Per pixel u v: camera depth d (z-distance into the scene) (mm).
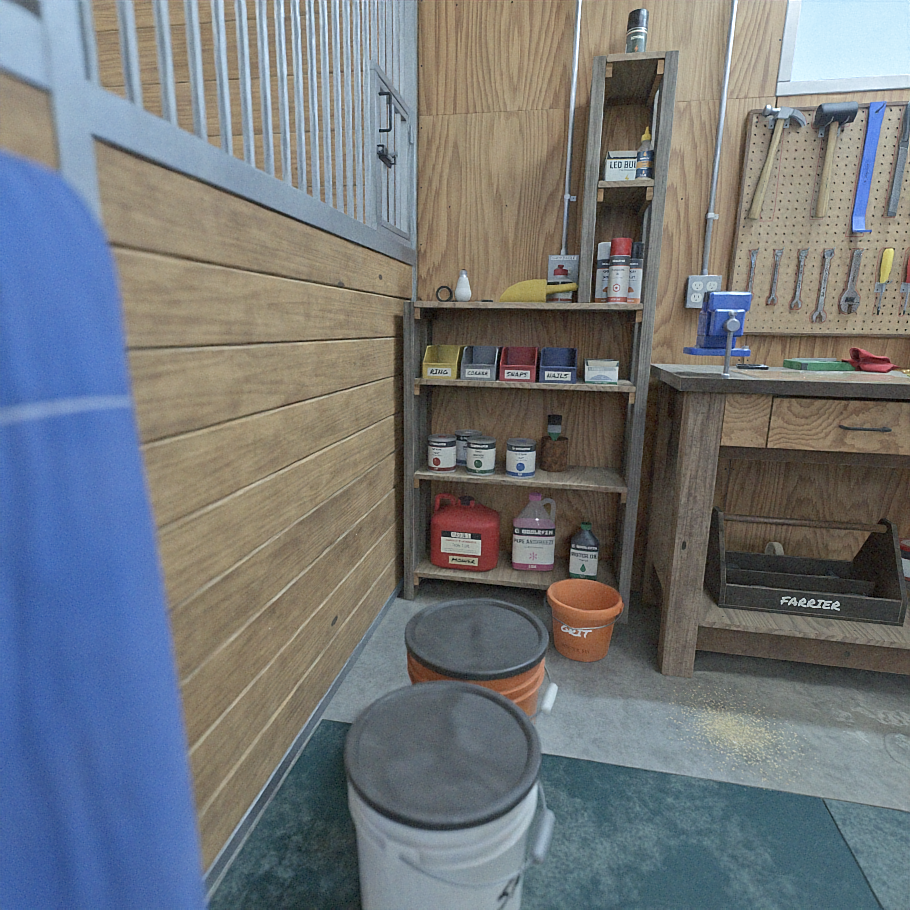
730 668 1759
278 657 1267
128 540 438
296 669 1361
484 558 2108
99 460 417
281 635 1272
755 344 2000
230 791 1103
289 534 1284
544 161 2008
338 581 1590
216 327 974
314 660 1462
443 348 2185
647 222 1803
